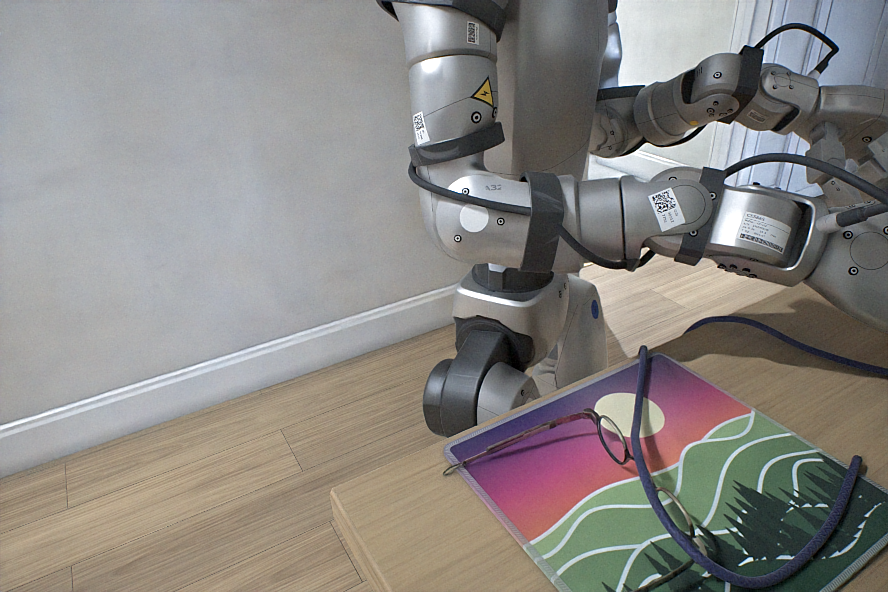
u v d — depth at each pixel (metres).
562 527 0.323
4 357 1.398
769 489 0.341
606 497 0.340
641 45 3.089
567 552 0.310
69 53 1.226
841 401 0.409
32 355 1.428
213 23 1.340
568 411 0.406
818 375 0.434
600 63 0.587
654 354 0.459
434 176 0.437
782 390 0.421
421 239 1.875
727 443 0.374
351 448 1.551
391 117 1.656
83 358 1.494
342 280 1.789
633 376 0.437
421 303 1.959
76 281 1.413
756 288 2.208
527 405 0.417
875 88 0.570
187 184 1.454
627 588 0.291
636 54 3.133
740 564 0.299
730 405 0.405
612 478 0.352
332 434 1.600
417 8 0.421
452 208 0.426
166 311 1.554
